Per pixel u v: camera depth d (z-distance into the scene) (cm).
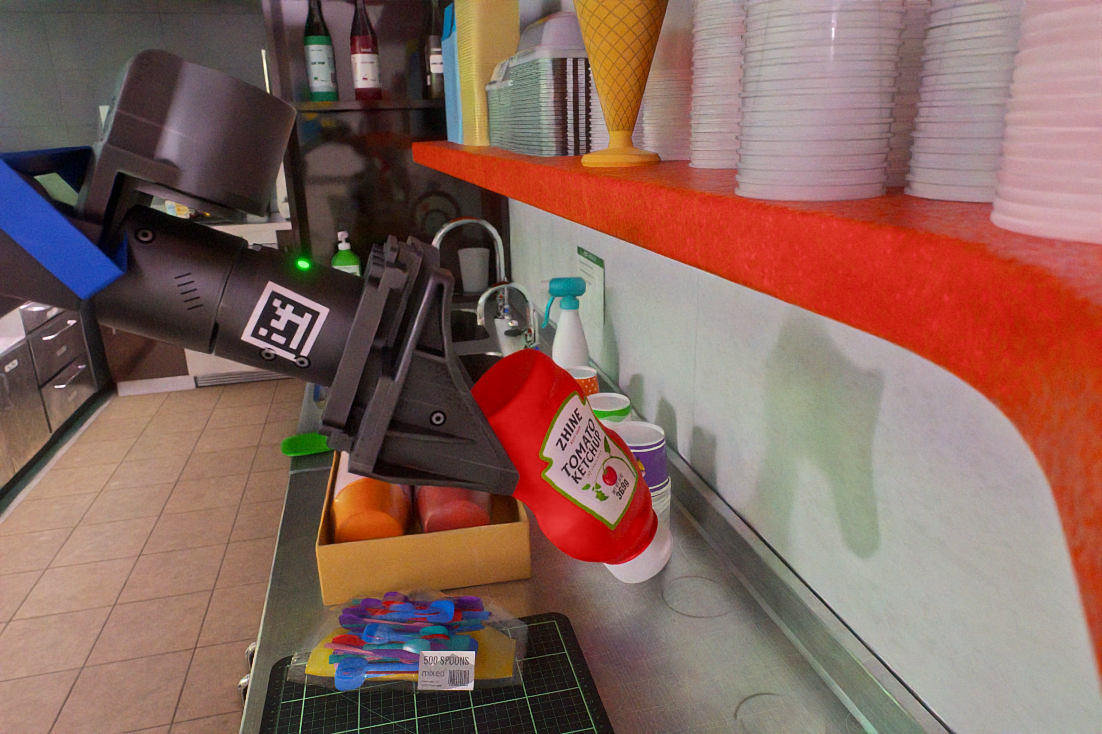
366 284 32.7
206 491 314.8
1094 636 13.1
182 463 341.9
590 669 71.9
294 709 67.4
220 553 268.5
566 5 139.0
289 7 203.5
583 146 89.6
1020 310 20.1
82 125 432.4
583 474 40.2
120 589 248.9
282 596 84.3
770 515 82.3
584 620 79.0
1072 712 46.9
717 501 92.5
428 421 35.4
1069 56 23.0
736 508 90.4
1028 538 48.9
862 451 65.1
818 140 59.1
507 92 109.2
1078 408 15.8
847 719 65.2
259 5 436.3
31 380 335.8
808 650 72.8
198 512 297.7
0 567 263.4
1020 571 49.8
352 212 223.2
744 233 37.2
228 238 33.7
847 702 66.8
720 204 39.3
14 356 322.4
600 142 90.6
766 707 66.7
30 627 230.9
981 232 25.8
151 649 219.6
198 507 301.7
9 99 420.2
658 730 64.5
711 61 75.3
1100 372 14.5
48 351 355.9
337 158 217.8
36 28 413.6
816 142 59.4
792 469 76.8
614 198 53.7
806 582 76.3
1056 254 21.5
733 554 87.1
